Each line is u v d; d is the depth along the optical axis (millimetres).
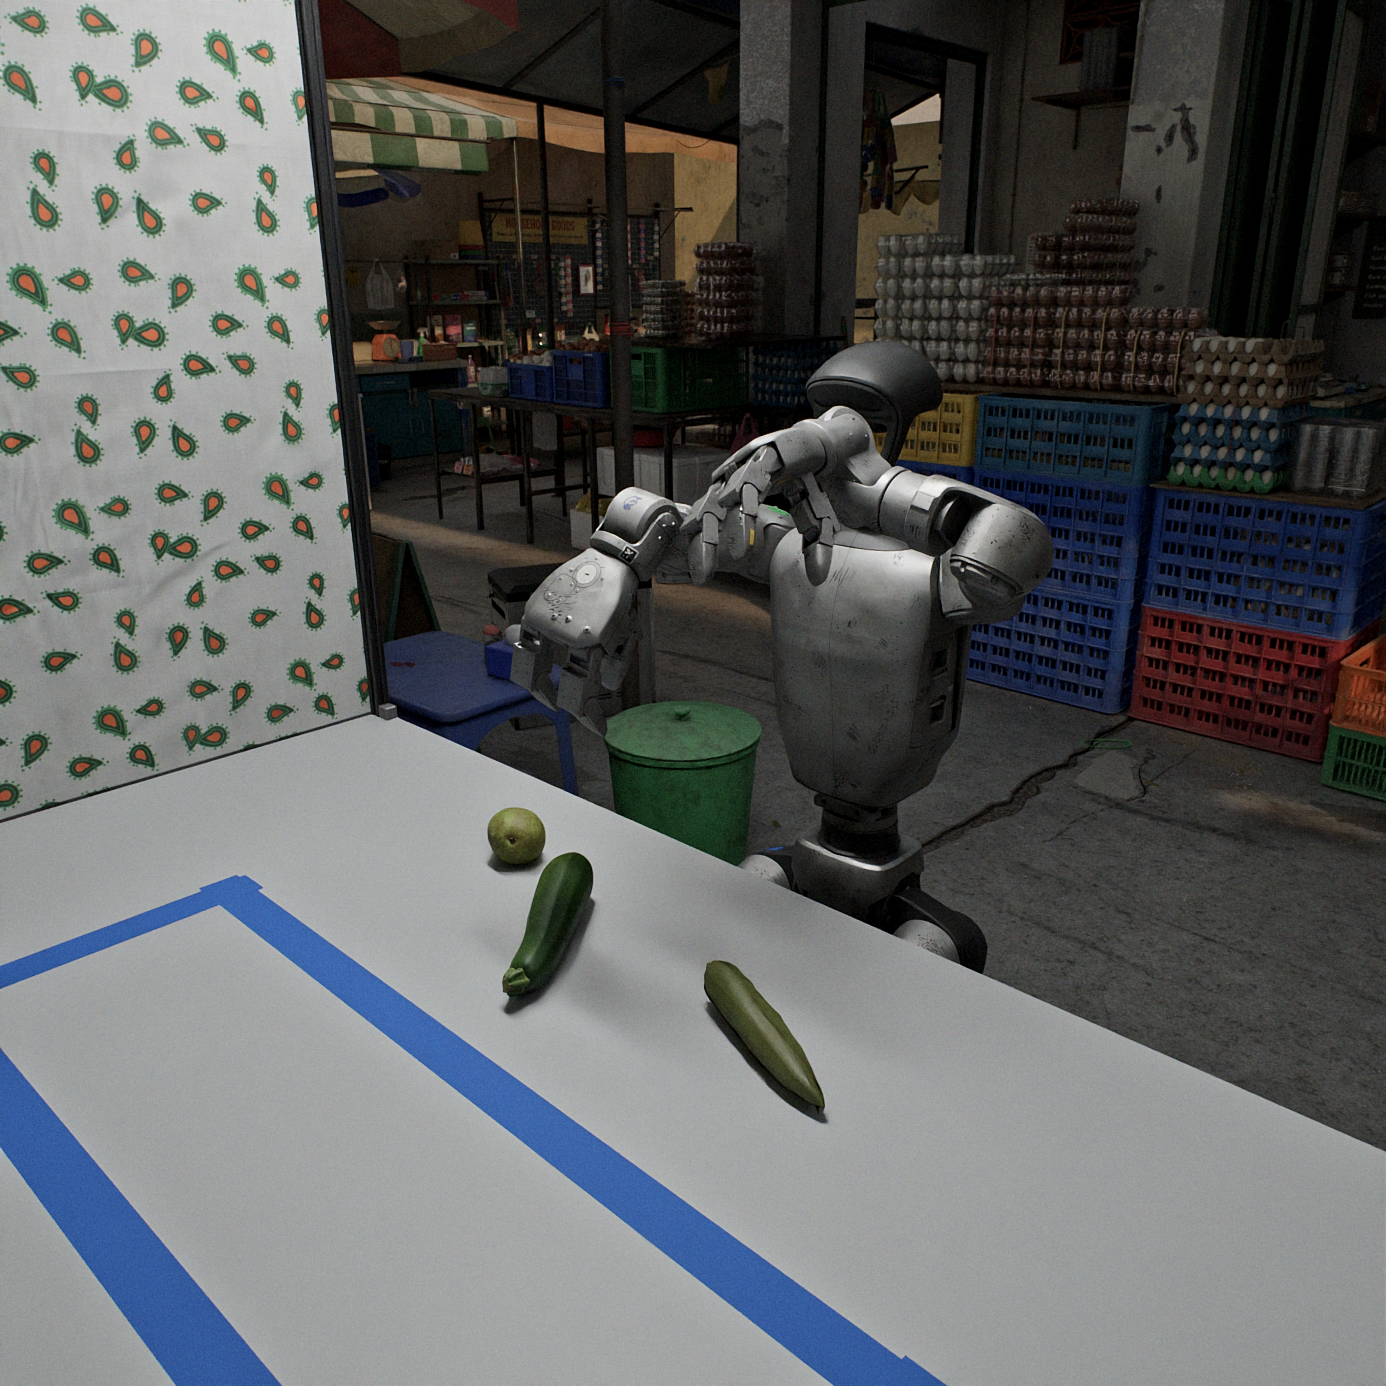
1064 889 2768
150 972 1016
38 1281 701
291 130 1359
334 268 1415
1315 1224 735
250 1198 763
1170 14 4462
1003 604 1045
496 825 1176
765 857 1423
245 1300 687
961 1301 682
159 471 1340
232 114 1308
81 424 1269
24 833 1277
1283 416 3369
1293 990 2369
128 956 1041
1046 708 3935
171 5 1239
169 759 1427
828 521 977
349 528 1532
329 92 8250
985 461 3950
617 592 933
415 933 1073
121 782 1391
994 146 7483
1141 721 3812
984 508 942
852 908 1303
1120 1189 764
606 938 1062
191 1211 753
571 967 1018
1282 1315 671
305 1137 818
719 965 947
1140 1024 2265
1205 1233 729
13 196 1175
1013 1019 941
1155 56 4536
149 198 1266
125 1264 712
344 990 987
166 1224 743
